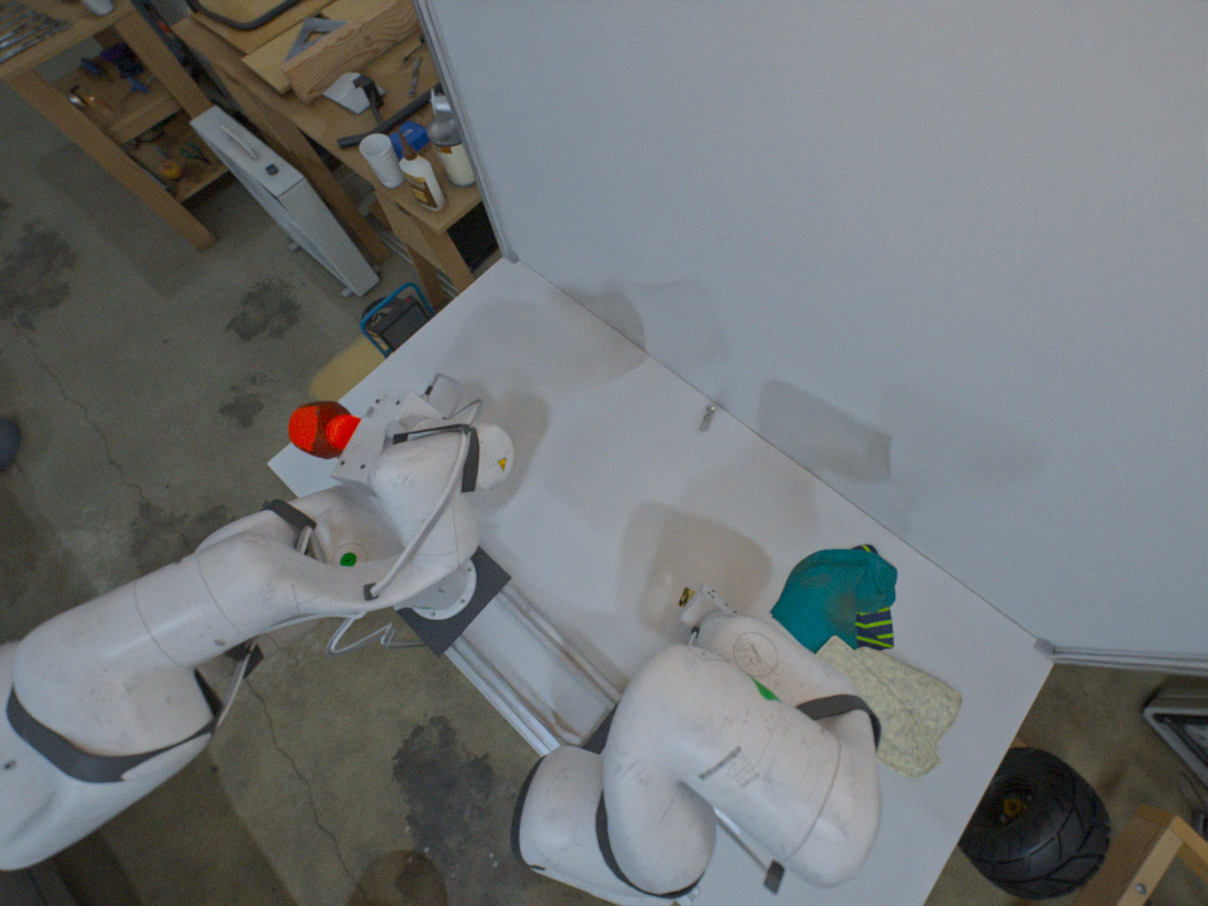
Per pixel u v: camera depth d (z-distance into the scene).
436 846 1.427
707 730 0.322
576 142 0.723
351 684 1.582
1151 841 1.156
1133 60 0.305
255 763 1.514
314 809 1.468
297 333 2.047
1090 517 0.591
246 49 1.467
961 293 0.493
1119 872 1.155
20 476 1.866
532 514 0.976
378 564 0.514
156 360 2.023
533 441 1.030
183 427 1.915
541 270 1.150
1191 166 0.321
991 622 0.883
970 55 0.355
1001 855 1.155
